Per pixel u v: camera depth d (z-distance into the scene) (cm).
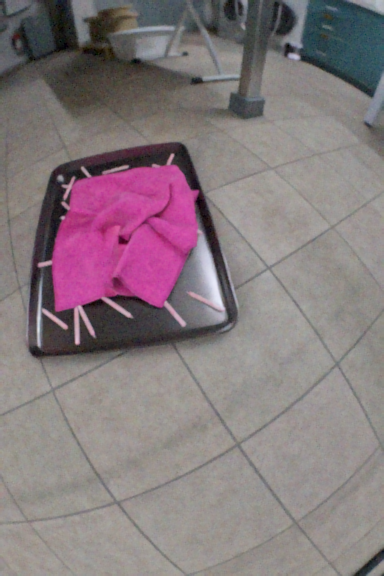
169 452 27.2
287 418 28.5
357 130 65.2
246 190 45.8
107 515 22.3
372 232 42.1
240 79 50.4
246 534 20.5
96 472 25.6
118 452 27.1
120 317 34.9
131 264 35.7
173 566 17.7
